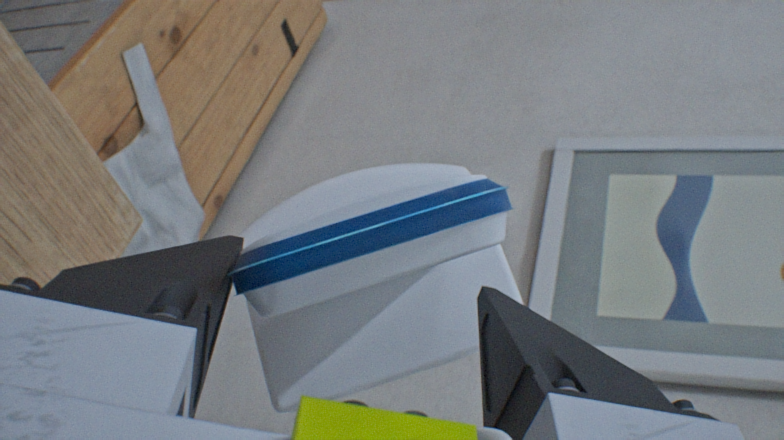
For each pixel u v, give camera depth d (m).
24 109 0.377
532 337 0.166
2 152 0.364
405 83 1.387
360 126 1.326
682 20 1.304
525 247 1.019
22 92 0.375
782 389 0.767
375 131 1.303
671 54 1.242
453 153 1.204
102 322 0.121
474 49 1.409
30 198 0.382
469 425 0.108
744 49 1.201
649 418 0.134
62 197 0.404
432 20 1.529
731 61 1.188
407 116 1.310
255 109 1.324
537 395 0.139
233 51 1.250
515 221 1.060
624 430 0.130
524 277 0.982
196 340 0.129
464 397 0.876
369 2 1.661
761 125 1.067
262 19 1.338
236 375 0.991
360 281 0.143
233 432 0.108
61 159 0.402
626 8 1.376
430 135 1.254
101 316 0.122
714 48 1.223
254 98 1.320
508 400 0.157
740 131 1.069
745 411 0.771
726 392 0.792
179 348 0.121
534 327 0.173
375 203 0.145
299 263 0.141
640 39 1.295
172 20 1.090
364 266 0.143
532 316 0.181
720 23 1.269
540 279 0.941
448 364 0.916
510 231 1.048
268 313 0.147
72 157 0.410
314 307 0.231
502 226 0.151
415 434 0.104
